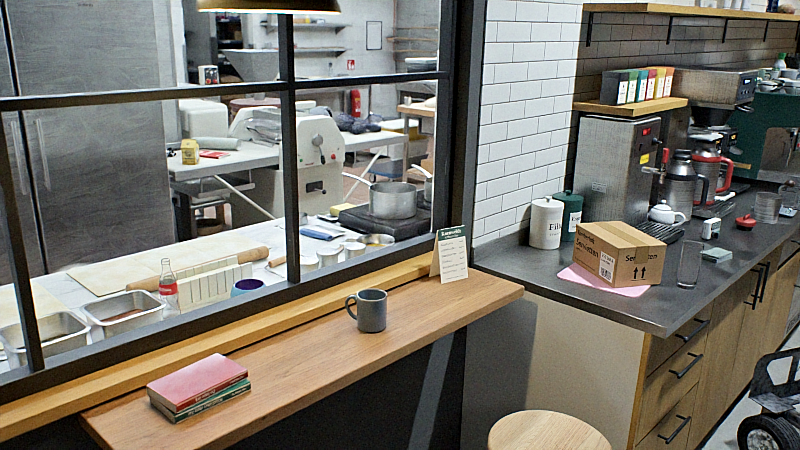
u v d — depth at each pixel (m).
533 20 2.172
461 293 1.912
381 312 1.644
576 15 2.366
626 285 2.043
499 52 2.074
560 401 2.099
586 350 1.987
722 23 3.483
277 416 1.336
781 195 3.029
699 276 2.161
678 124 2.891
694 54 3.293
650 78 2.554
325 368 1.485
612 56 2.646
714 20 3.387
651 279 2.064
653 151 2.521
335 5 1.033
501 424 1.740
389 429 2.126
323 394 1.424
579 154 2.535
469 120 2.055
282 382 1.424
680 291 2.035
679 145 2.960
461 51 2.006
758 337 2.929
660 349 1.919
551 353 2.083
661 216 2.614
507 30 2.078
